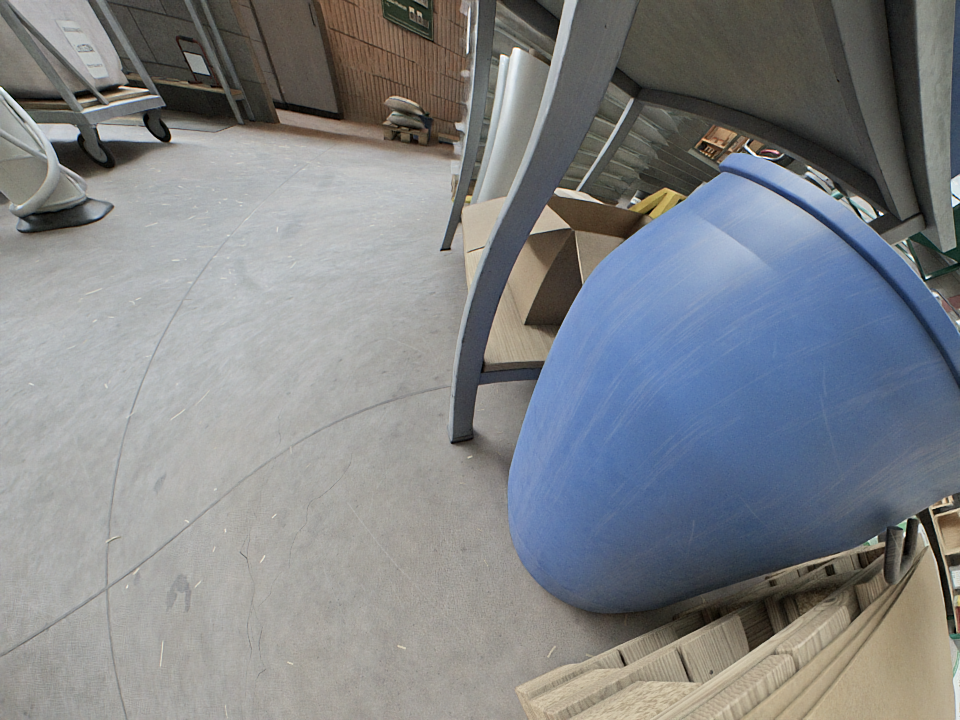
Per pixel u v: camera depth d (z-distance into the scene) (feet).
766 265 0.230
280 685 0.871
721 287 0.293
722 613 1.808
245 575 0.680
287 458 0.778
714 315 0.337
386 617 1.286
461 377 1.016
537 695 1.268
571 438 0.706
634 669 1.001
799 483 0.546
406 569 1.353
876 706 0.828
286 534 0.883
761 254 0.215
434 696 1.404
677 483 0.647
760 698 0.604
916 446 0.394
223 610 0.547
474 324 0.732
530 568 1.571
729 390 0.432
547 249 0.665
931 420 0.328
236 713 0.599
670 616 2.233
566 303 1.071
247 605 0.707
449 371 1.410
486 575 1.598
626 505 0.783
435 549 1.444
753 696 0.594
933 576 1.617
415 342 1.200
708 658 1.156
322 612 1.067
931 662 1.344
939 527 6.774
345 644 1.146
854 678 0.745
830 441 0.448
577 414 0.637
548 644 1.767
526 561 1.537
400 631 1.327
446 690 1.442
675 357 0.420
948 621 8.452
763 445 0.496
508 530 1.674
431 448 1.406
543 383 0.714
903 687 1.001
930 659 1.331
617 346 0.448
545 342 1.197
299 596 0.973
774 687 0.630
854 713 0.736
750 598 1.665
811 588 1.335
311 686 1.005
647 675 1.015
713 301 0.318
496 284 0.563
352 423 1.063
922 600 1.312
